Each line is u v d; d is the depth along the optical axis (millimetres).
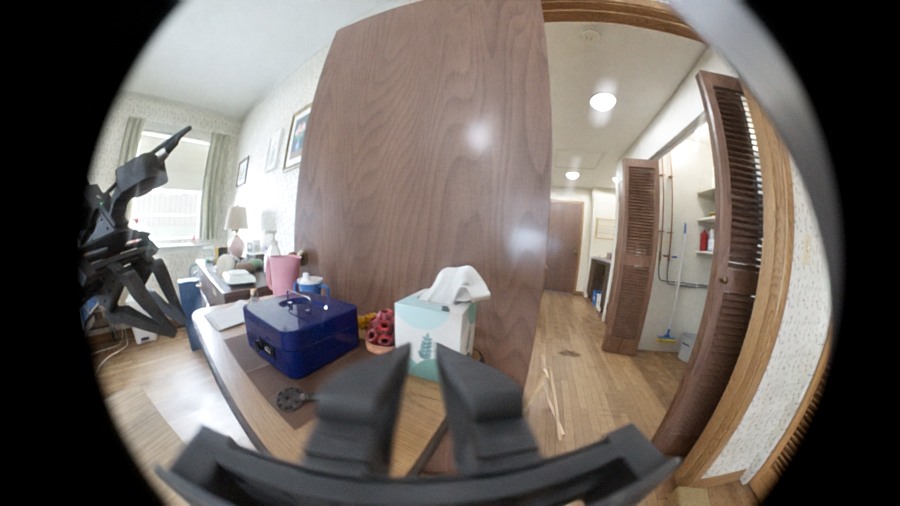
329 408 51
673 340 1626
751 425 275
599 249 4011
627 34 679
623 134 1830
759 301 359
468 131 530
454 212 559
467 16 484
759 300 359
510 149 511
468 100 521
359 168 614
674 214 1622
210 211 1424
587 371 1545
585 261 4309
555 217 4473
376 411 56
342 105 613
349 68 597
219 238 1615
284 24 639
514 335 553
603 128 1835
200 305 1052
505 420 59
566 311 3193
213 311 380
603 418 1002
